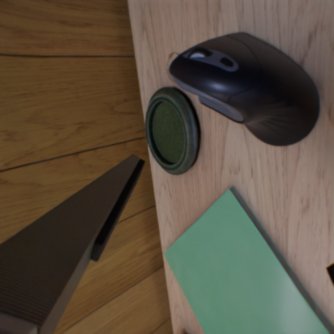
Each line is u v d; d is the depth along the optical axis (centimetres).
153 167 41.5
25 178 32.8
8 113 30.7
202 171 31.5
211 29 25.2
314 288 22.8
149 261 48.7
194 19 26.6
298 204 22.1
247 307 29.4
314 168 20.2
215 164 29.3
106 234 5.1
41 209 34.6
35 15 31.5
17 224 32.8
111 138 40.2
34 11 31.4
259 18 20.9
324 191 20.0
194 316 42.4
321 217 20.7
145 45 35.0
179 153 33.1
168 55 31.5
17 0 30.3
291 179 22.1
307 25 18.2
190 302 40.4
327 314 22.5
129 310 46.9
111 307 44.2
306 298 23.0
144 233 47.1
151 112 35.2
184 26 28.1
